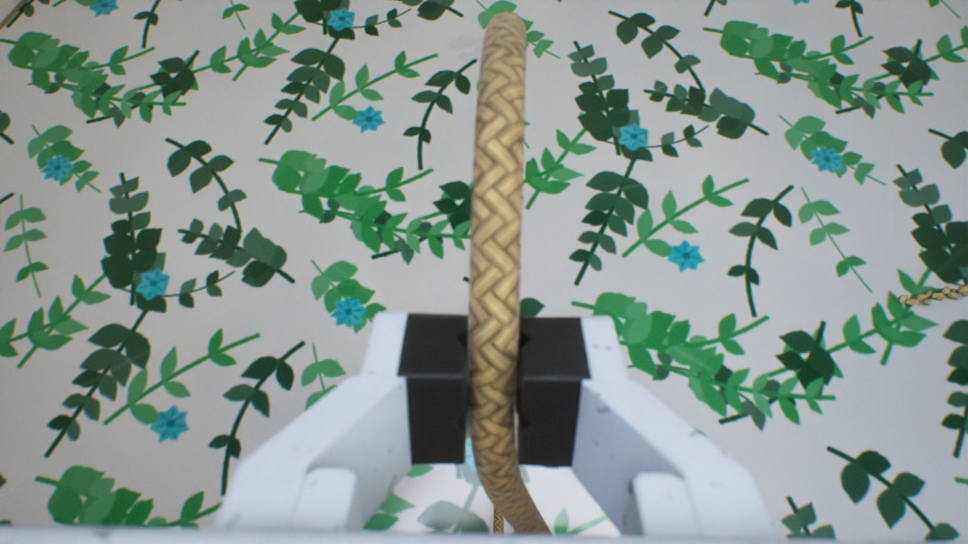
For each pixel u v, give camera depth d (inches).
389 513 19.03
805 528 18.60
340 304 21.29
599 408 3.49
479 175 3.78
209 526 19.03
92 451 19.86
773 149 22.86
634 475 3.36
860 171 22.47
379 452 3.56
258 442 19.83
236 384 20.46
